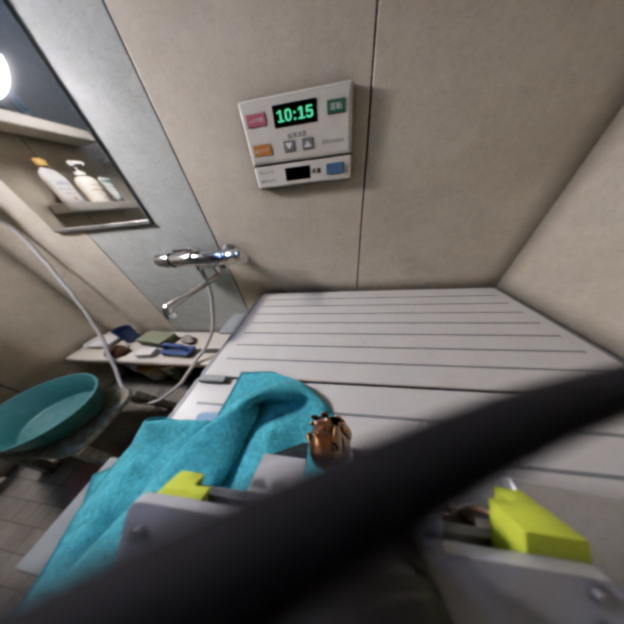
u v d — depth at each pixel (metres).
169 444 0.245
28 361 0.735
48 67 0.353
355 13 0.282
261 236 0.542
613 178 0.326
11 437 0.561
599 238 0.344
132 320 0.909
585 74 0.297
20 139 0.436
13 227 0.595
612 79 0.298
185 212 0.517
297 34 0.300
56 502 0.603
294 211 0.485
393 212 0.462
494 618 0.060
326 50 0.308
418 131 0.361
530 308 0.450
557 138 0.348
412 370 0.329
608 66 0.290
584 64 0.291
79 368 0.879
